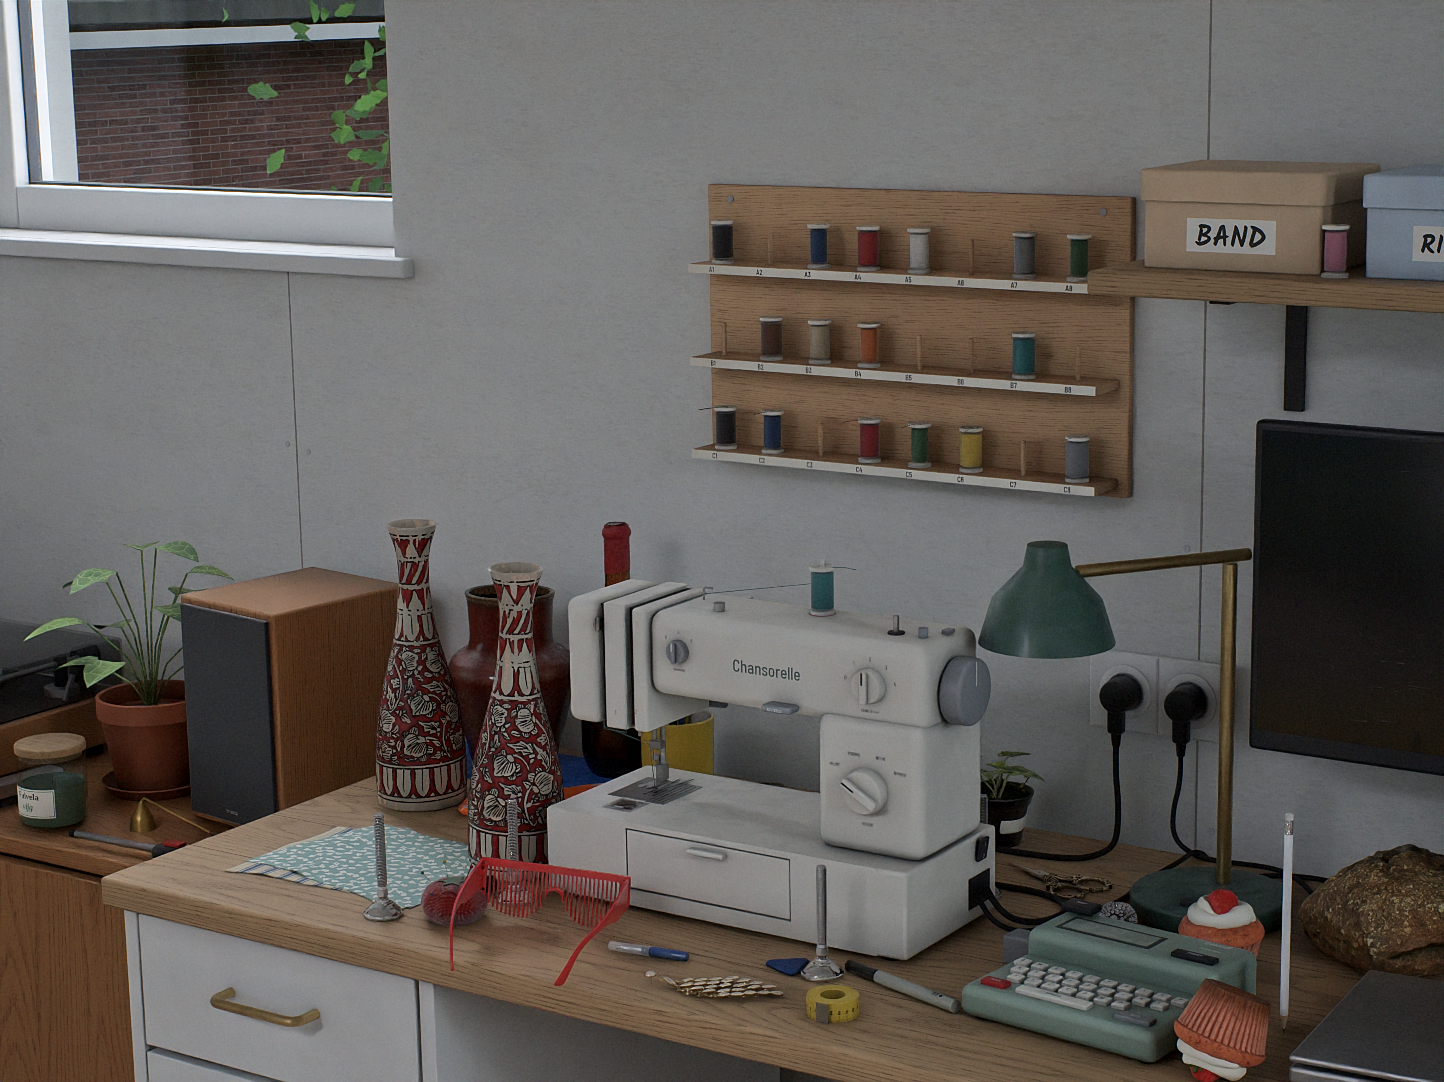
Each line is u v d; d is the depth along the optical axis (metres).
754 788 2.691
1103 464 2.752
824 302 2.901
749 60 2.914
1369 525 2.451
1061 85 2.718
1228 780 2.566
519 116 3.097
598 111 3.035
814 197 2.885
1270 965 2.435
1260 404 2.660
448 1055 2.563
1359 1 2.535
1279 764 2.716
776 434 2.920
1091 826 2.847
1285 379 2.635
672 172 2.994
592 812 2.622
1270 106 2.601
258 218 3.466
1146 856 2.742
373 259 3.226
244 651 3.097
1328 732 2.508
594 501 3.134
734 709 3.076
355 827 2.881
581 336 3.103
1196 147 2.650
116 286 3.501
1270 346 2.644
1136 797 2.812
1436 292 2.306
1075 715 2.835
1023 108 2.745
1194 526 2.722
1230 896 2.396
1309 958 2.451
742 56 2.918
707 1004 2.366
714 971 2.444
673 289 3.021
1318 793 2.698
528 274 3.129
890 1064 2.237
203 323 3.427
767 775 3.067
